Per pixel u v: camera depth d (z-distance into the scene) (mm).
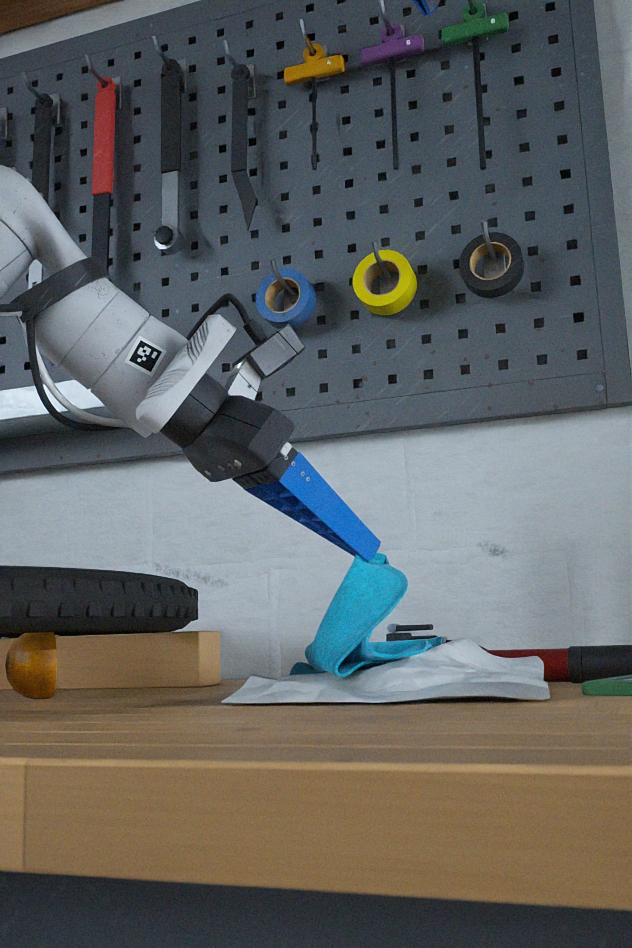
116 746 370
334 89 1026
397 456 955
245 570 991
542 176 927
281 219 1022
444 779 286
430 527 929
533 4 961
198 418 641
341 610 681
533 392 894
